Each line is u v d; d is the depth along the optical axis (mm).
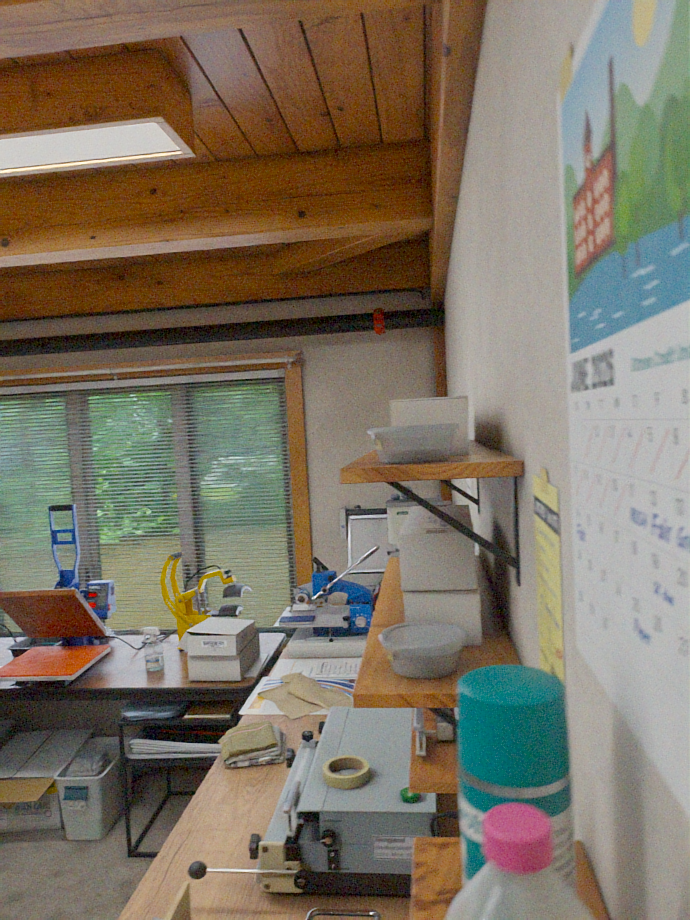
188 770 3806
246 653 3065
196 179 2300
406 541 1007
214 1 1042
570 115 488
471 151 1347
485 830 314
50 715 3915
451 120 1352
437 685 869
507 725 383
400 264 3451
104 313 3669
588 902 499
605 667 463
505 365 956
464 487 2225
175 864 1510
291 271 3474
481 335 1319
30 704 3926
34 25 1078
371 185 2232
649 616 362
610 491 428
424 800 1373
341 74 1766
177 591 3541
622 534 406
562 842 391
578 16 457
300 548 3662
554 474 623
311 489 3655
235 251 3456
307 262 3302
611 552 433
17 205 2380
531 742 382
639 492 369
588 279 459
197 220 2308
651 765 375
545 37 570
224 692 2920
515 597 968
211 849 1557
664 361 322
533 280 688
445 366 3457
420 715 1253
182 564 3873
